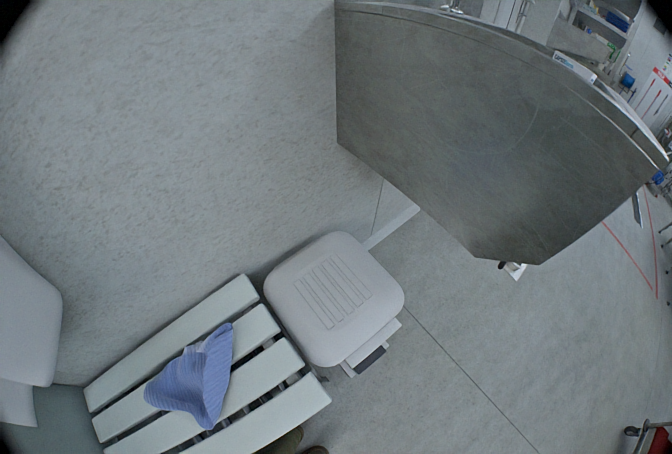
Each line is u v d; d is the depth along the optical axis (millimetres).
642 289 753
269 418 314
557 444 463
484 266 924
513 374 671
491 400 631
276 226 461
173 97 173
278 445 426
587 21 533
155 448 252
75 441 168
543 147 131
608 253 926
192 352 357
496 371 687
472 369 703
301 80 258
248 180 329
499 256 235
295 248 579
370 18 175
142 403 298
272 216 430
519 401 608
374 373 722
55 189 125
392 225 978
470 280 892
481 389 659
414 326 805
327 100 310
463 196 237
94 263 212
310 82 269
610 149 83
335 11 197
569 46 546
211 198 303
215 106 213
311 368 608
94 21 64
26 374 67
